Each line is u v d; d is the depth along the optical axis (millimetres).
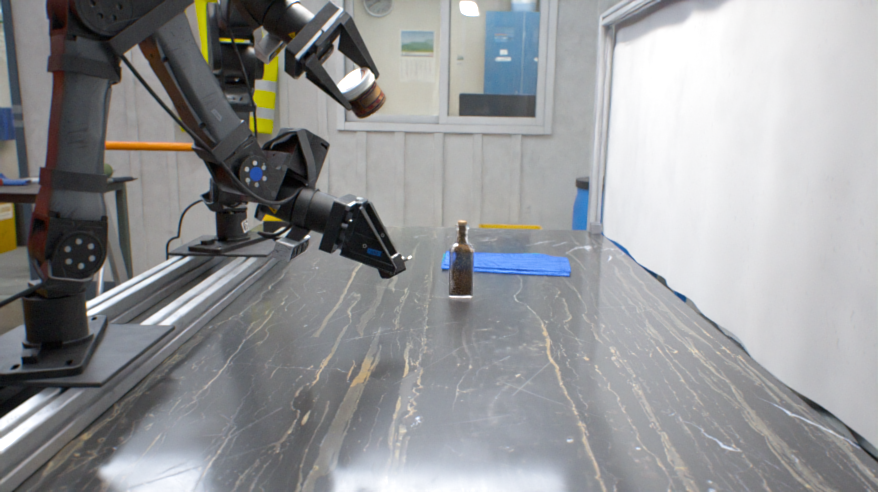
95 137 741
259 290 1212
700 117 1171
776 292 862
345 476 605
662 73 1375
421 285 1270
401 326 1027
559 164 3526
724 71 1056
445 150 3533
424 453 648
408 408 745
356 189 3591
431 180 3567
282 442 664
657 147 1399
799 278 810
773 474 623
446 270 1393
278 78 3478
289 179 974
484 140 3515
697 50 1178
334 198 950
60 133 722
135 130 3560
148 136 3575
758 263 922
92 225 753
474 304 1152
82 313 763
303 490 581
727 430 709
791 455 659
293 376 827
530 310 1124
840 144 740
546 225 3592
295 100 3509
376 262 941
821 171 771
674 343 976
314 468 617
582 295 1223
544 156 3520
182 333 927
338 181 3586
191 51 805
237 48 1165
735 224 1016
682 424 720
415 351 922
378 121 3534
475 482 599
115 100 3544
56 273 723
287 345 935
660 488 596
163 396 763
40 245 730
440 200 3574
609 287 1284
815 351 783
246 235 1371
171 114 780
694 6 1192
